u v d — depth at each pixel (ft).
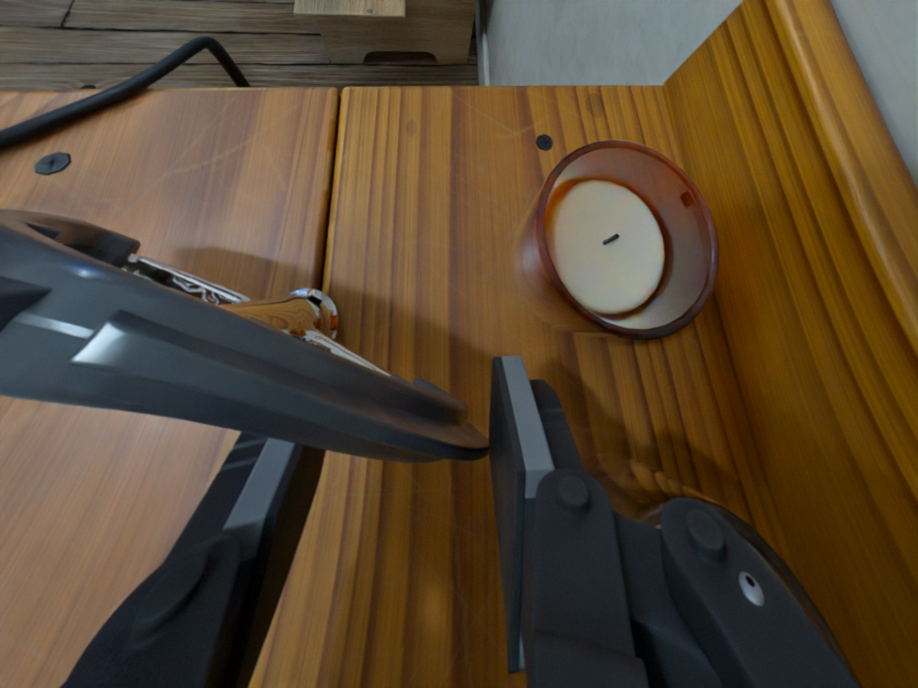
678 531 0.275
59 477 0.544
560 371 0.630
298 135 0.705
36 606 0.521
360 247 0.654
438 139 0.735
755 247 0.611
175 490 0.543
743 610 0.253
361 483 0.558
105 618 0.519
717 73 0.682
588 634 0.236
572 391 0.623
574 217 0.571
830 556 0.550
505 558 0.324
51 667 0.513
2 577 0.526
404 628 0.529
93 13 3.817
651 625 0.259
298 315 0.490
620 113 0.805
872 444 0.483
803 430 0.554
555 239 0.555
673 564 0.265
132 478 0.544
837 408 0.510
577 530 0.269
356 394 0.290
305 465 0.331
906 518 0.470
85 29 3.755
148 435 0.555
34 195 0.632
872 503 0.495
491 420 0.410
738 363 0.650
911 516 0.466
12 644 0.516
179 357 0.220
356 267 0.643
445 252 0.668
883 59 0.531
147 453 0.551
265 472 0.303
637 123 0.802
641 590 0.269
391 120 0.737
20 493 0.541
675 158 0.786
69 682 0.244
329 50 3.758
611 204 0.585
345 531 0.544
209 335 0.241
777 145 0.571
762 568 0.269
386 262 0.651
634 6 1.125
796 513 0.581
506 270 0.670
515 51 2.609
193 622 0.247
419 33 3.650
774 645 0.247
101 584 0.524
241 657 0.281
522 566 0.303
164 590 0.253
